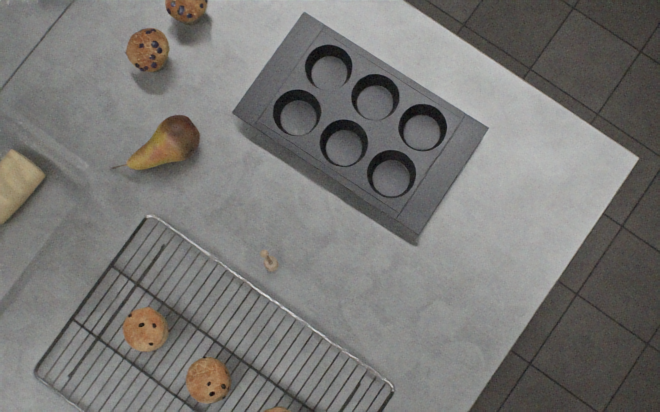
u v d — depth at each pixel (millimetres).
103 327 1510
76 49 1605
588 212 1527
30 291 1526
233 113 1542
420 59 1585
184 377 1493
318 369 1490
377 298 1509
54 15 1619
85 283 1526
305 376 1488
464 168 1546
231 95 1582
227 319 1509
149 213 1546
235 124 1572
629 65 2514
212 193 1550
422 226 1497
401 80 1545
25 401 1492
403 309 1505
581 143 1549
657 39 2526
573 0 2554
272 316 1493
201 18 1605
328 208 1540
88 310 1518
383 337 1497
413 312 1503
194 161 1561
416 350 1491
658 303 2389
